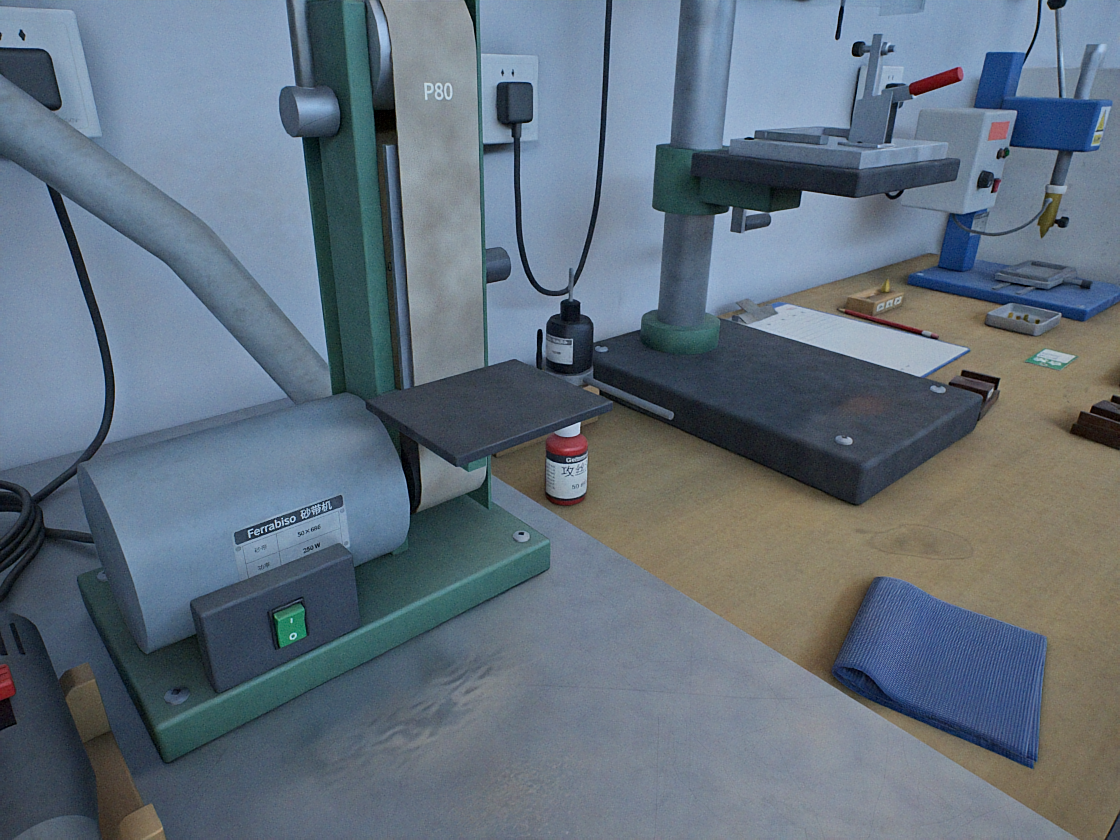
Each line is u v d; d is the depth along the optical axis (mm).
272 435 413
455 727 398
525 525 528
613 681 430
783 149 709
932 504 711
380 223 409
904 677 498
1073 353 1106
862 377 879
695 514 687
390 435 459
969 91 1592
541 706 412
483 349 470
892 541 654
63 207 562
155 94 625
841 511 697
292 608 390
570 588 506
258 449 404
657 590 506
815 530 667
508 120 788
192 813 350
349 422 436
